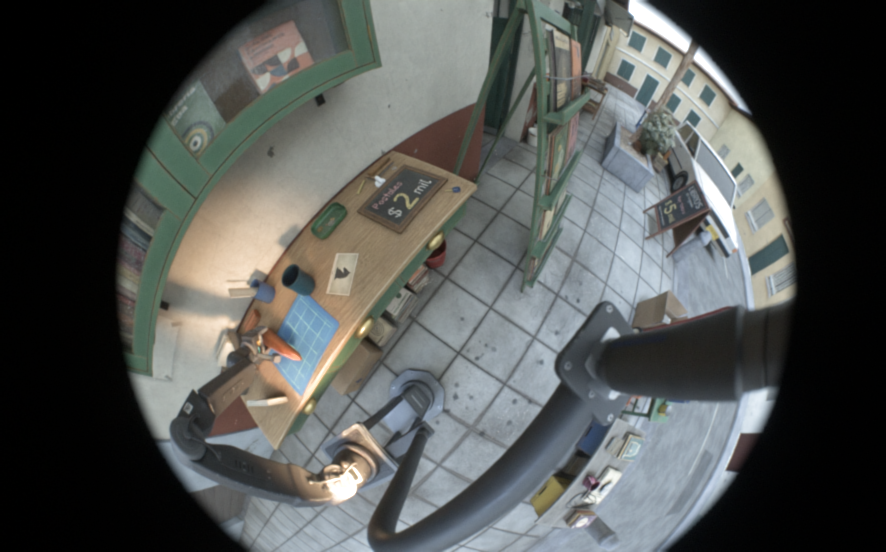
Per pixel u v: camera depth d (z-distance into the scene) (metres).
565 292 1.455
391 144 0.757
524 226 1.653
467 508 0.065
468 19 0.371
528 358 1.299
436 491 0.948
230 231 0.347
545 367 1.273
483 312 1.411
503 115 1.848
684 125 1.439
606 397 0.080
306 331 0.512
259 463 0.126
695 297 1.404
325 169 0.570
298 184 0.509
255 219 0.422
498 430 1.131
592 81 2.122
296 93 0.197
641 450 0.905
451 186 0.689
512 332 1.362
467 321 1.391
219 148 0.127
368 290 0.559
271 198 0.441
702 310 1.336
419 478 0.991
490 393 1.224
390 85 0.506
